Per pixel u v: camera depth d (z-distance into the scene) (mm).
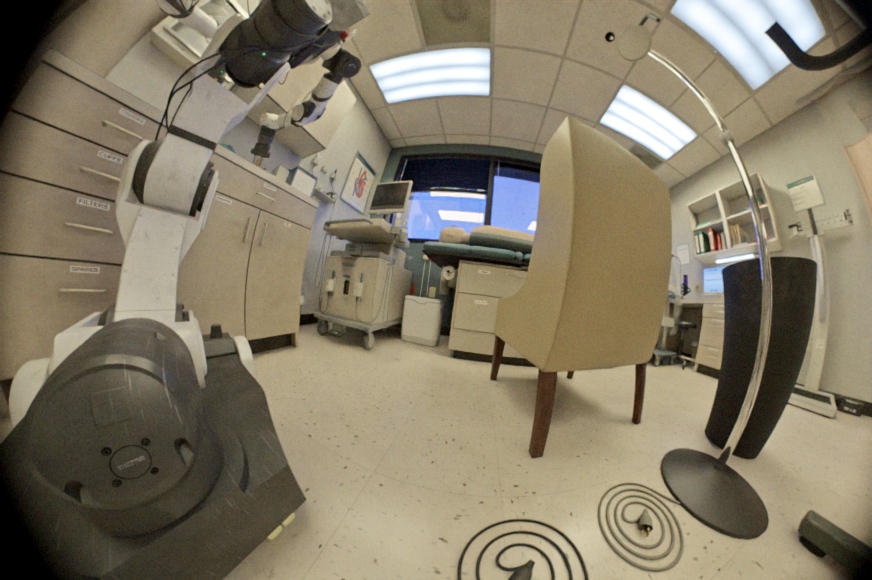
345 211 1643
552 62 578
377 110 1338
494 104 1247
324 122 708
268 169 627
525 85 913
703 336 664
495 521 183
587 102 840
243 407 151
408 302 1512
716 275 647
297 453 232
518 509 208
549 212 493
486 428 531
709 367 544
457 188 2053
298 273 798
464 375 995
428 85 1051
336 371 731
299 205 692
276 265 633
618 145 325
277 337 716
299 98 412
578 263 390
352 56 223
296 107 304
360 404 545
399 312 1569
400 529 149
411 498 230
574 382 929
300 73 308
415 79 963
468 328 1246
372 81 906
